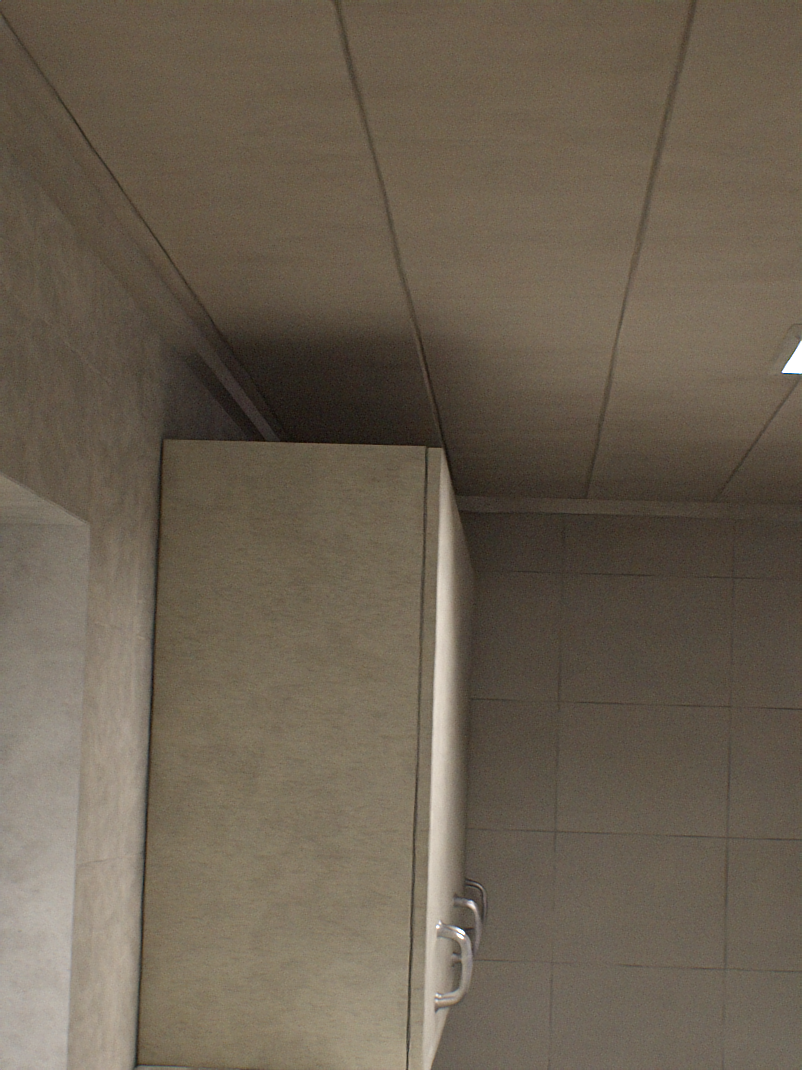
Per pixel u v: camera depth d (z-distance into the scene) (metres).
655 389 3.530
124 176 2.350
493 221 2.490
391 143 2.193
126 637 2.840
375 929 2.998
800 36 1.840
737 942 4.888
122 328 2.752
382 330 3.128
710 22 1.814
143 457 2.926
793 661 4.932
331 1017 2.991
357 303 2.953
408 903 2.999
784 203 2.372
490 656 4.961
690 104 2.035
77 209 2.367
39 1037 2.525
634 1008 4.885
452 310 2.977
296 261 2.719
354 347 3.261
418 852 3.006
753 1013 4.874
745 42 1.860
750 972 4.881
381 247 2.632
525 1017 4.894
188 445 3.062
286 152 2.238
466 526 4.987
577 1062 4.881
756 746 4.920
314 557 3.043
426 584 3.035
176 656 3.040
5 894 2.540
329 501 3.048
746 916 4.891
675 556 4.961
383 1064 2.984
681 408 3.702
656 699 4.938
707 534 4.963
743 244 2.558
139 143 2.223
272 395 3.707
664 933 4.896
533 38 1.867
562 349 3.224
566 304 2.916
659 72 1.946
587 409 3.743
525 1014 4.894
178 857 3.017
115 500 2.739
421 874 3.003
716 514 4.937
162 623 3.044
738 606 4.947
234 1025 2.996
